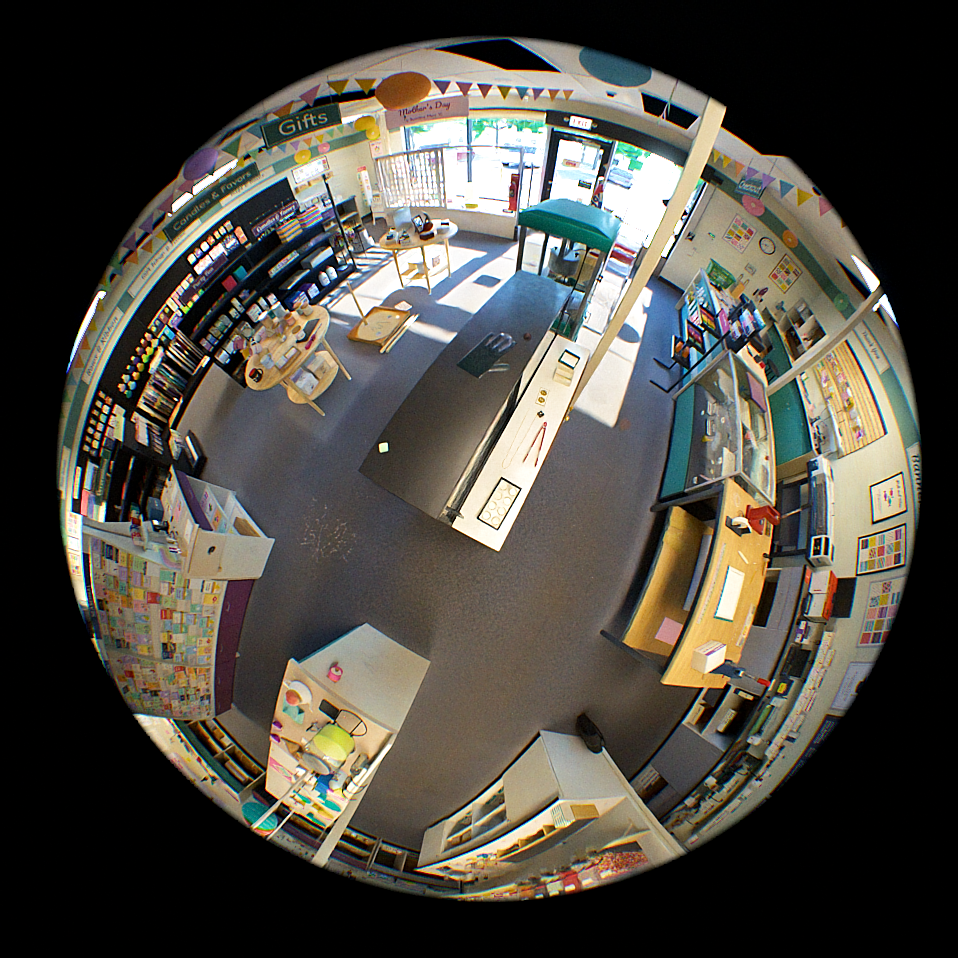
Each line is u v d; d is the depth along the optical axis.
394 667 1.220
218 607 1.059
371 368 2.211
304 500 1.831
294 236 1.584
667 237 0.502
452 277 2.665
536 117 1.016
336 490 1.868
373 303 2.518
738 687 0.871
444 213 2.905
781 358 1.832
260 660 1.321
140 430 0.844
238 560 1.292
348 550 1.738
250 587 1.463
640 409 2.162
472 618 1.636
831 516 0.779
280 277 1.975
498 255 2.876
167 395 1.738
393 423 0.737
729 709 0.849
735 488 1.022
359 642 1.277
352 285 2.673
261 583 1.580
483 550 1.782
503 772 1.141
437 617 1.629
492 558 1.767
